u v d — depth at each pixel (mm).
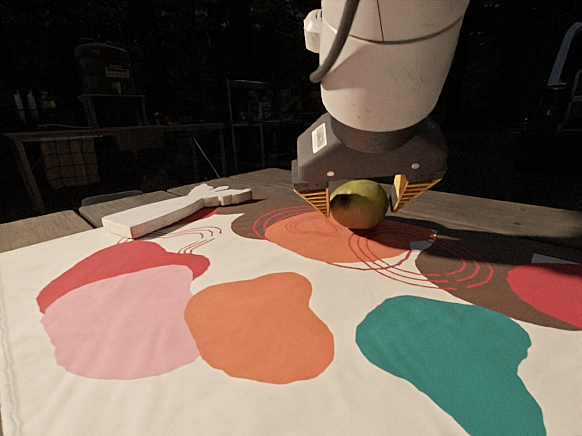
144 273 260
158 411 135
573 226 333
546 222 347
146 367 160
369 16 117
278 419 130
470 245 292
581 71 3193
